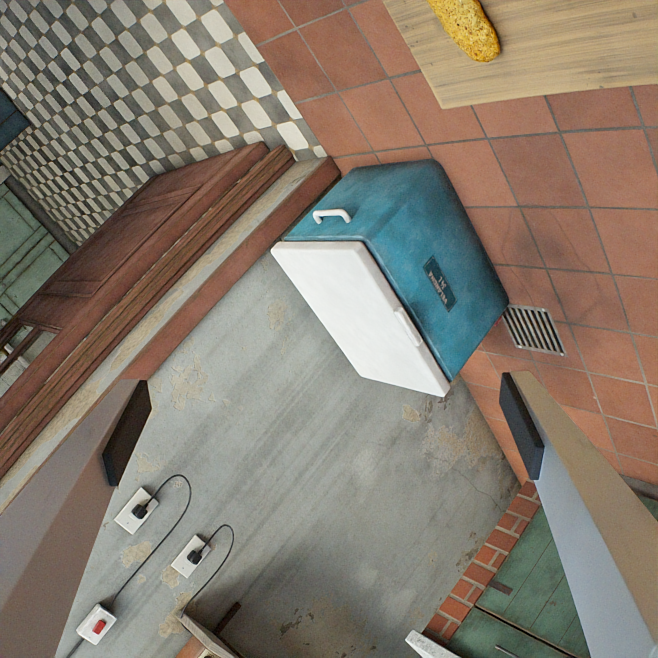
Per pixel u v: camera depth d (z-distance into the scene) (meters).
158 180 2.610
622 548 0.094
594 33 0.344
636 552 0.093
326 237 1.635
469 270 1.750
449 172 1.610
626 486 0.108
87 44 2.162
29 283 4.418
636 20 0.318
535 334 1.935
